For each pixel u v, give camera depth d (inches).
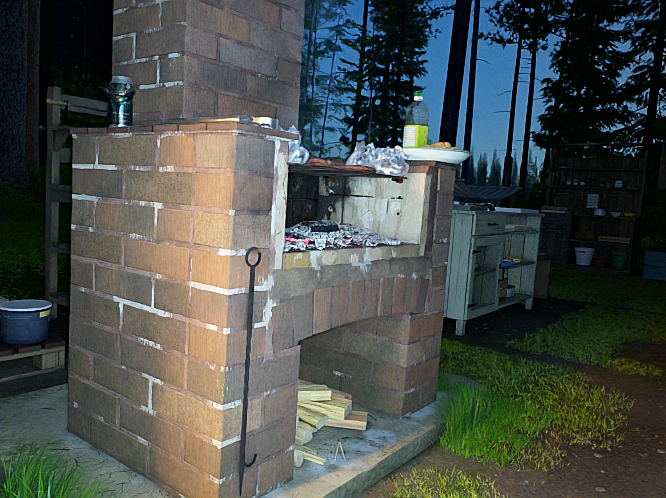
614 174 309.44
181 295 53.20
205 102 71.50
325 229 75.29
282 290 54.91
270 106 80.79
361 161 77.54
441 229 81.08
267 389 54.85
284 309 55.43
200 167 50.88
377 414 79.38
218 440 50.80
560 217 310.21
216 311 50.25
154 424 56.74
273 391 55.60
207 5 70.13
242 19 74.86
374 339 80.14
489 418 85.37
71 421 67.21
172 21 69.48
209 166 50.04
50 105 125.77
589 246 319.06
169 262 54.16
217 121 50.11
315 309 59.48
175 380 54.32
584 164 318.73
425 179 76.50
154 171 55.12
